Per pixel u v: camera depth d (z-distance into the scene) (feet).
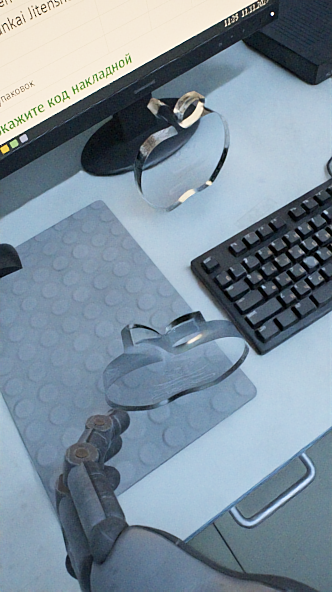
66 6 1.395
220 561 3.277
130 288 1.663
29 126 1.578
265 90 2.166
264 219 1.680
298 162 1.894
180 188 1.783
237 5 1.770
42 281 1.736
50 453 1.388
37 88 1.508
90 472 0.660
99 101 1.679
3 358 1.584
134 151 2.004
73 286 1.704
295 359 1.452
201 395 1.418
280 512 3.387
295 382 1.414
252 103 2.130
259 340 1.457
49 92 1.542
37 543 1.276
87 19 1.459
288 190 1.822
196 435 1.356
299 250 1.565
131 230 1.827
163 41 1.677
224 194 1.858
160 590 0.505
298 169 1.874
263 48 2.274
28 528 1.300
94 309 1.638
